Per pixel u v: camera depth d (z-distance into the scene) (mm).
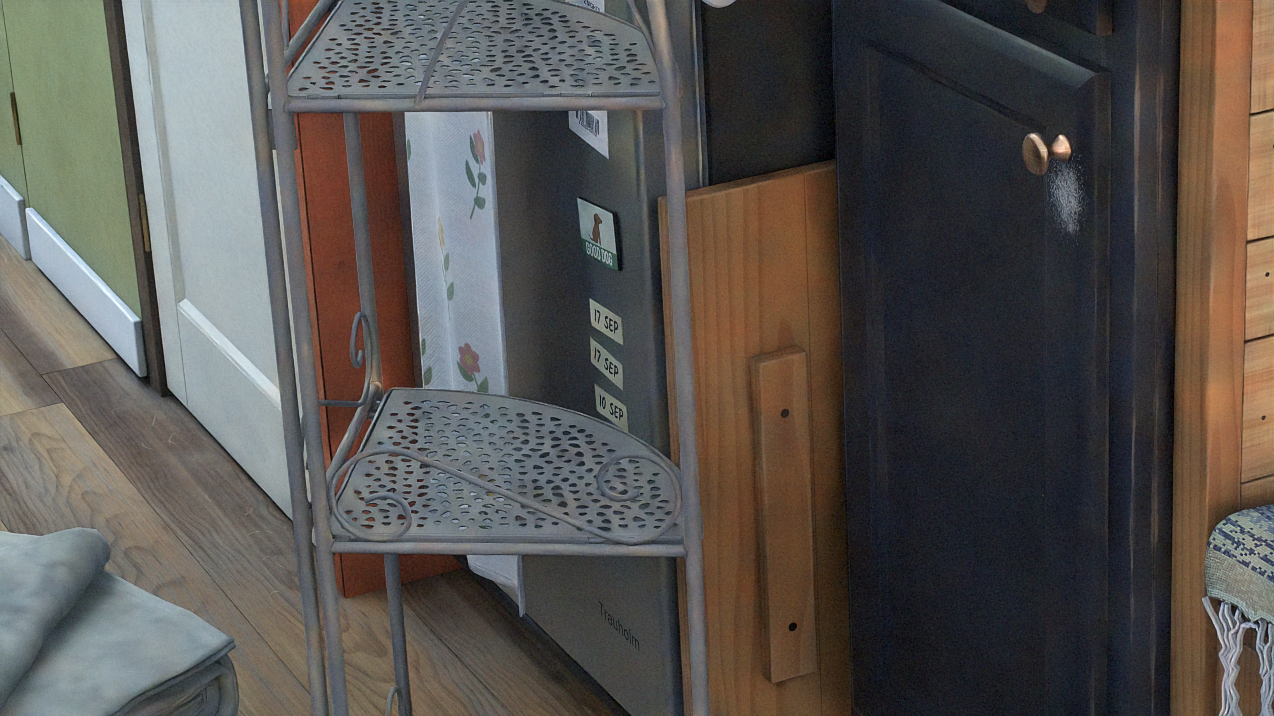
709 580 2715
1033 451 2385
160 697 2923
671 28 2554
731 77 2594
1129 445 2282
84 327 3987
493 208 2722
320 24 3050
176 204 3593
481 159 2747
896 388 2562
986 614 2507
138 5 3524
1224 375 2231
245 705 3080
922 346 2507
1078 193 2233
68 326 3993
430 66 2231
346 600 3271
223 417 3576
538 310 2850
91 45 3710
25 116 4079
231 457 3608
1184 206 2207
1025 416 2384
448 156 2795
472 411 2605
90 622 2993
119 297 3847
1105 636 2365
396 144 3093
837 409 2714
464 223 2806
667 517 2407
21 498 3537
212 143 3414
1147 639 2346
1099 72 2193
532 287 2851
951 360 2469
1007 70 2283
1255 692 2280
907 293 2510
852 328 2590
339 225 3130
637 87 2250
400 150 3087
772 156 2636
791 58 2613
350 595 3276
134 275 3760
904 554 2613
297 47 2383
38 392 3806
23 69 4034
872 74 2478
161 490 3537
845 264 2577
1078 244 2248
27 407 3767
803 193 2626
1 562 2998
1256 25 2143
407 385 3223
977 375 2437
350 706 3068
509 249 2882
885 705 2686
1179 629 2333
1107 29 2182
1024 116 2276
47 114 3972
